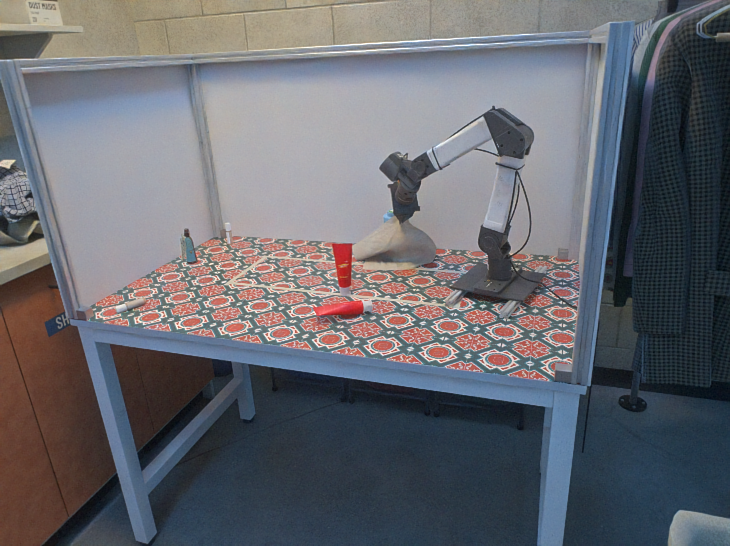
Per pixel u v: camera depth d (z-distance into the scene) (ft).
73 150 4.688
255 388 8.431
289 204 6.352
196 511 6.184
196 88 6.076
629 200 4.022
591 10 6.387
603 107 2.851
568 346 3.913
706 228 3.207
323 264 5.689
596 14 6.386
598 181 2.990
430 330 4.239
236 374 7.350
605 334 7.759
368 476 6.561
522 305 4.565
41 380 5.259
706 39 2.906
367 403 7.927
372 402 7.943
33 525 5.295
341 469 6.694
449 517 5.927
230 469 6.791
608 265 6.016
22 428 5.101
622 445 6.842
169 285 5.362
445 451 6.901
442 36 6.998
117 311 4.788
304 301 4.855
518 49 4.999
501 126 4.248
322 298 4.896
